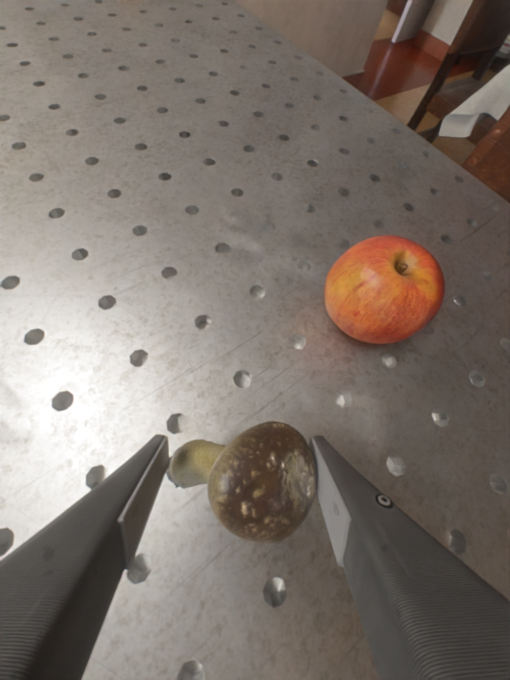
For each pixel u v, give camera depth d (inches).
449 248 9.25
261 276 7.79
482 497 5.96
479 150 13.56
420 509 5.71
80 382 5.98
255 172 9.71
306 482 2.78
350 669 4.53
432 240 9.31
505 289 8.75
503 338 7.93
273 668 4.43
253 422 6.07
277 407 6.27
